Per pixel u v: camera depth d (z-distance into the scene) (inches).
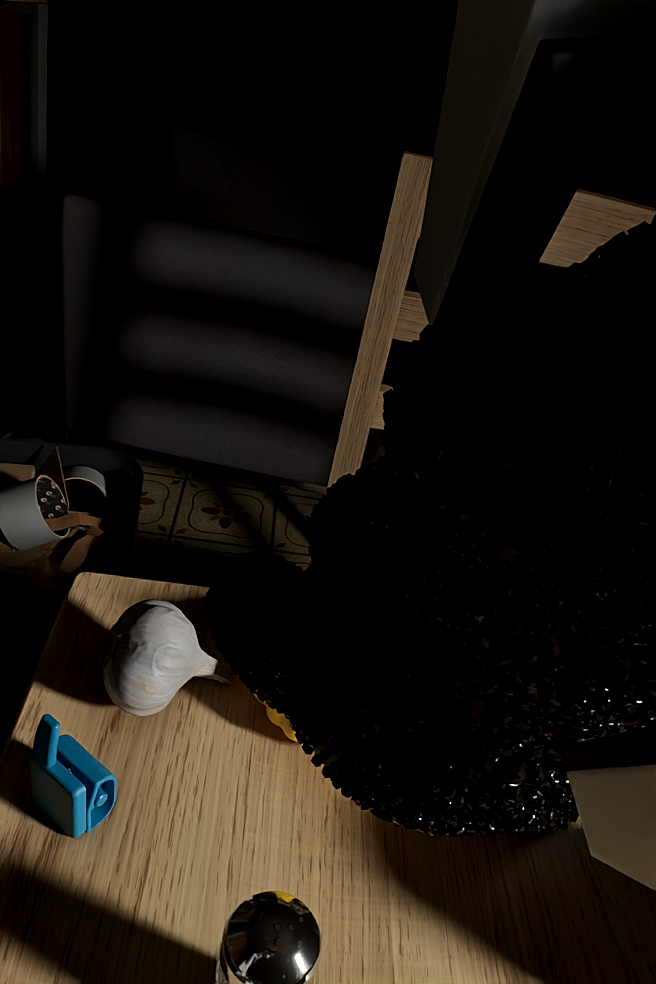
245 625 5.19
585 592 2.35
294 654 4.19
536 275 80.08
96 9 234.04
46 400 71.66
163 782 14.74
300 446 53.84
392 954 12.92
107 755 14.98
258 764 15.44
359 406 34.62
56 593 31.70
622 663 2.56
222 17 309.26
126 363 51.38
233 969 9.41
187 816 14.27
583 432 2.12
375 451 53.44
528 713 3.22
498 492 2.33
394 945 13.06
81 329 50.42
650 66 74.04
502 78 2.03
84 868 13.13
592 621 2.37
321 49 212.88
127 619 15.32
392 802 3.99
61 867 13.07
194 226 46.06
